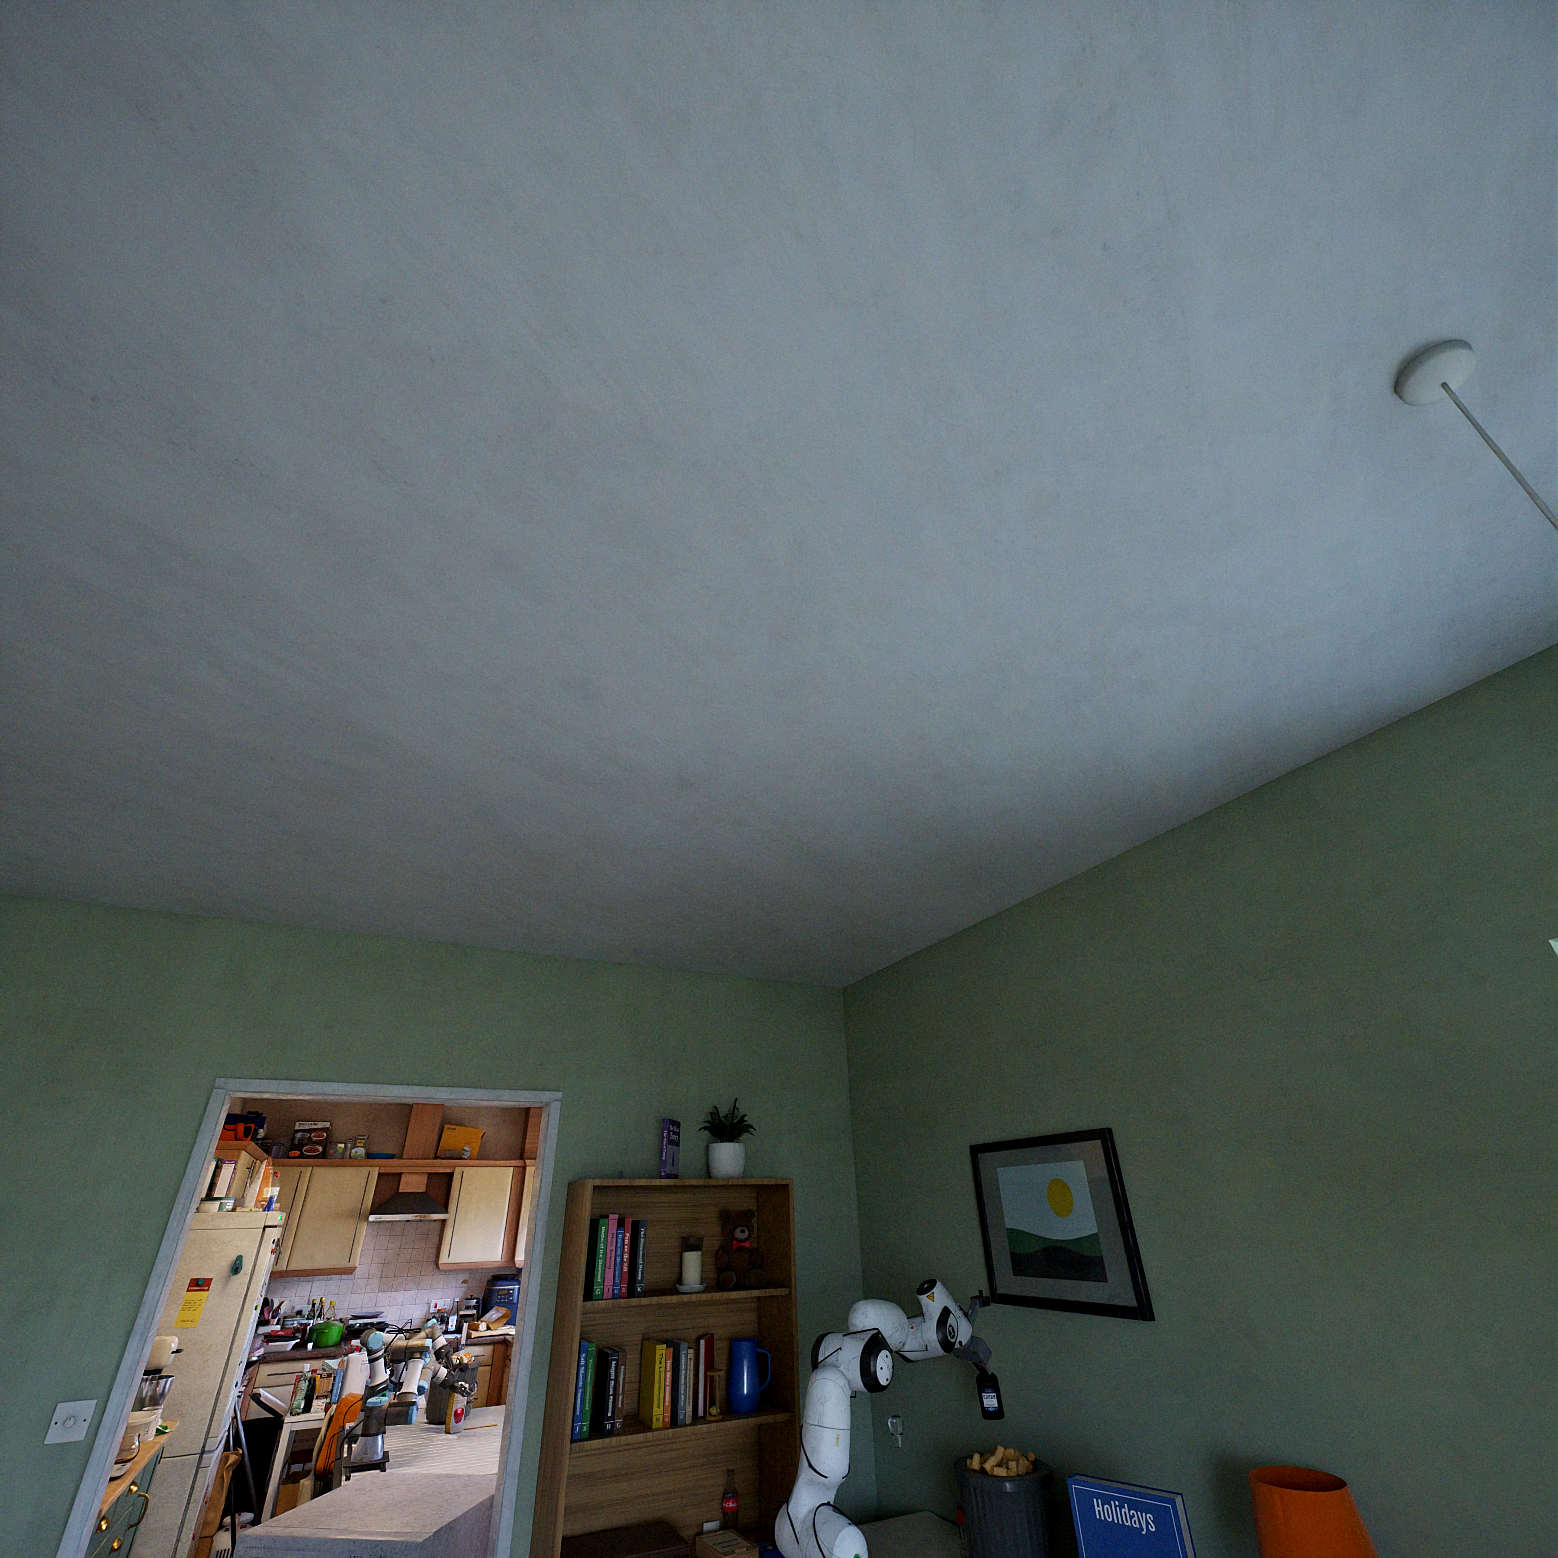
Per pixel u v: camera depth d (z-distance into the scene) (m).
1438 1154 1.505
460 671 1.504
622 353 0.960
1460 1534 1.365
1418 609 1.410
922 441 1.079
